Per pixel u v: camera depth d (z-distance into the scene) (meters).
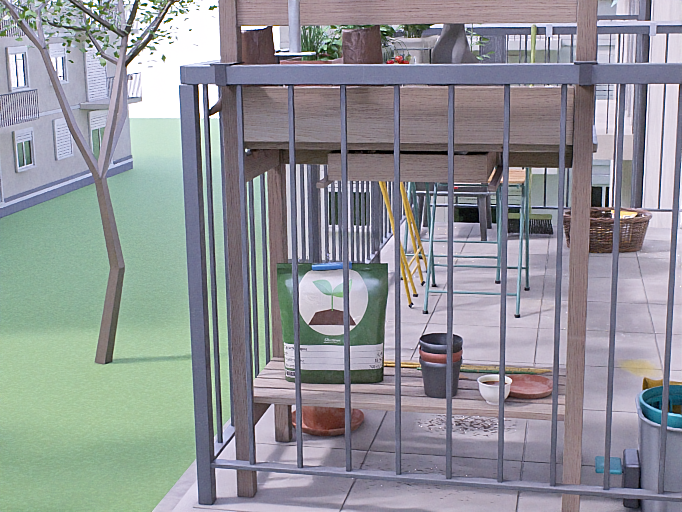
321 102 2.391
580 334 2.379
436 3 2.294
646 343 3.767
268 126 2.427
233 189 2.469
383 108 2.366
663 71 2.168
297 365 2.482
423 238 5.508
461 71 2.248
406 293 4.238
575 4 2.238
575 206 2.321
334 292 2.661
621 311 4.159
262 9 2.372
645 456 2.452
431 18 2.303
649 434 2.420
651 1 8.149
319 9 2.347
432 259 4.472
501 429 2.415
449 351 2.400
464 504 2.579
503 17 2.273
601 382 3.389
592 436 2.970
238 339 2.547
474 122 2.332
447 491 2.649
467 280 4.660
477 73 2.243
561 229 2.292
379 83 2.288
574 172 2.306
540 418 2.495
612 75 2.189
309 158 2.788
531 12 2.259
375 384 2.704
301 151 2.788
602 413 3.134
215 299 2.608
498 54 11.917
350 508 2.568
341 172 2.363
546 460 2.819
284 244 2.846
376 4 2.320
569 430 2.432
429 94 2.339
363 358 2.678
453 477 2.474
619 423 3.058
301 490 2.668
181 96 2.386
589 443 2.923
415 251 4.546
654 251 5.143
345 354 2.452
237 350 2.554
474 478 2.467
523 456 2.856
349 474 2.505
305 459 2.849
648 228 5.663
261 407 2.698
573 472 2.451
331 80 2.308
